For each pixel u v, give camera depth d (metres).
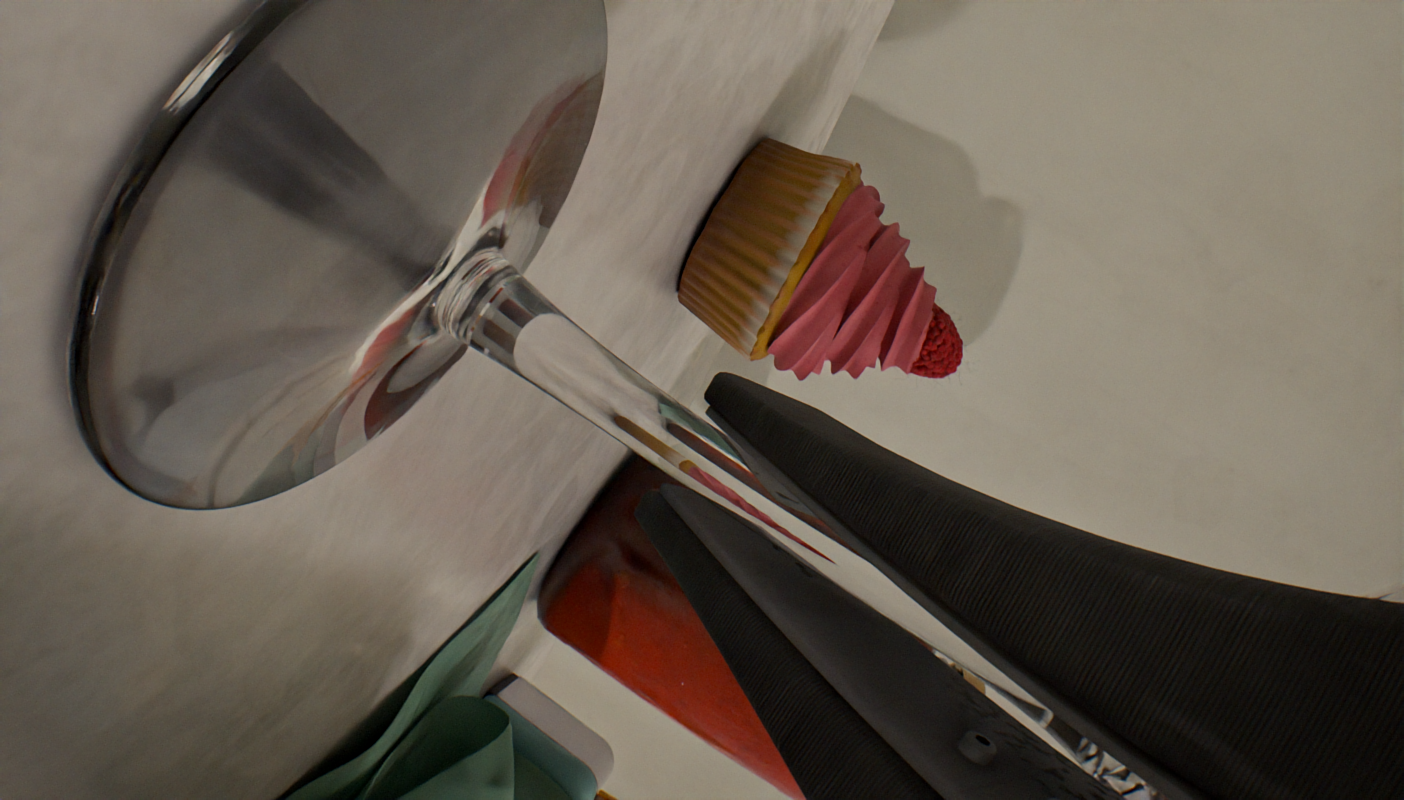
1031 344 0.407
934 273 0.429
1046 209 0.407
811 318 0.205
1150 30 0.389
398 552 0.140
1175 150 0.382
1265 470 0.353
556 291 0.150
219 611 0.093
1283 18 0.363
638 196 0.166
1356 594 0.325
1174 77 0.384
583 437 0.221
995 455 0.411
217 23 0.060
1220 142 0.373
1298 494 0.345
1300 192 0.356
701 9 0.149
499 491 0.177
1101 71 0.398
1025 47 0.414
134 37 0.054
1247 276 0.365
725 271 0.213
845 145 0.450
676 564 0.068
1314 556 0.338
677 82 0.155
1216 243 0.372
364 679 0.157
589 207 0.145
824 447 0.064
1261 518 0.352
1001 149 0.417
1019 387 0.408
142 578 0.076
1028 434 0.405
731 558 0.066
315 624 0.122
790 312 0.208
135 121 0.057
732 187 0.222
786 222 0.211
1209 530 0.362
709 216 0.226
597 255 0.160
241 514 0.089
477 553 0.185
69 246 0.055
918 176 0.434
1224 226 0.371
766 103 0.224
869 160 0.445
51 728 0.069
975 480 0.414
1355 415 0.337
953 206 0.426
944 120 0.429
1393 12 0.340
